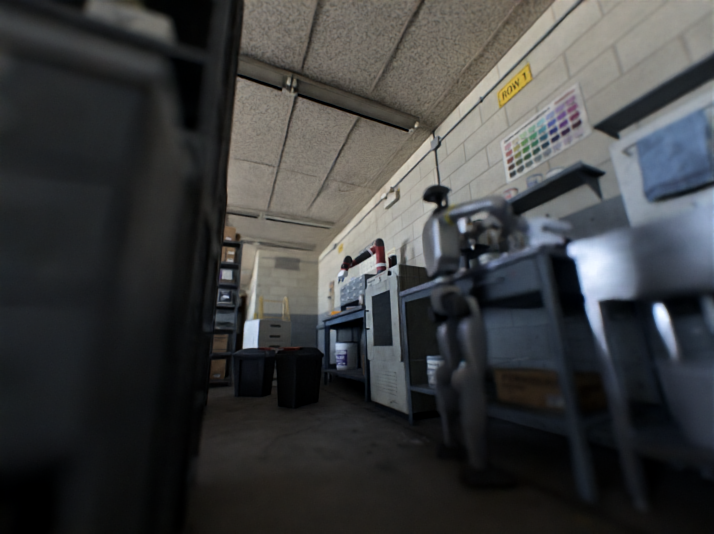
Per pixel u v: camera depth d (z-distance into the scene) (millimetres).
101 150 364
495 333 1976
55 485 681
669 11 1261
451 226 1297
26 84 349
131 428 411
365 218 4246
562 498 906
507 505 872
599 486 979
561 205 1630
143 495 503
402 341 1968
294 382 2330
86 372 308
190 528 784
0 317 292
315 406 2374
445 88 2347
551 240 1107
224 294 3979
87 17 686
